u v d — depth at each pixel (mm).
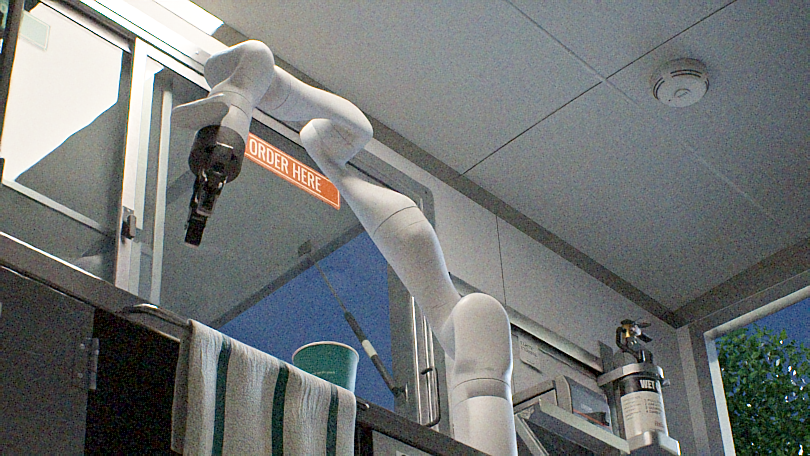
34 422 1298
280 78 2089
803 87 3036
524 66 2894
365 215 2239
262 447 1469
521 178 3194
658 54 2907
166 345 1505
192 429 1390
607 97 3005
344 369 1808
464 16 2754
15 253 1365
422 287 2212
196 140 1895
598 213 3342
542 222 3338
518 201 3260
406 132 3010
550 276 3284
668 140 3150
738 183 3315
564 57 2885
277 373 1536
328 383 1603
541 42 2840
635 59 2913
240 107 1944
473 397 2064
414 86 2900
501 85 2933
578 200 3290
